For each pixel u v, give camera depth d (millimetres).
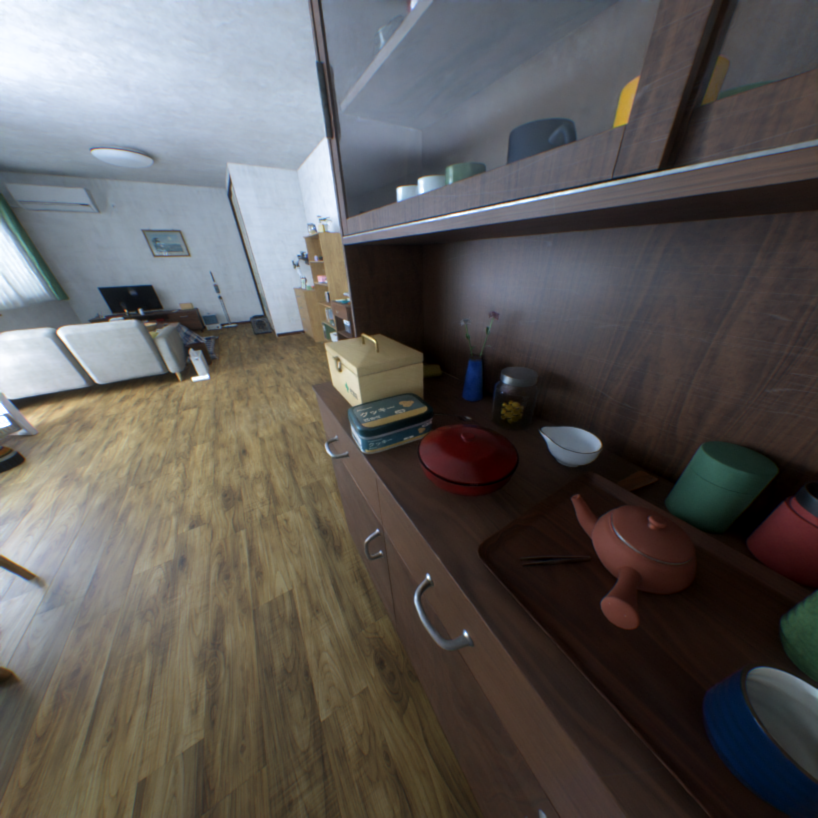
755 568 343
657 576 300
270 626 1044
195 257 5236
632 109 216
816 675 251
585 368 565
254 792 719
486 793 556
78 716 848
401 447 604
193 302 5499
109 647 999
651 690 257
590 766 224
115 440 2176
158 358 2981
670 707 247
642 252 435
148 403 2738
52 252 4356
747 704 193
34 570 1259
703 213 302
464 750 610
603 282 493
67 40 1648
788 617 272
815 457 351
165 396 2873
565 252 532
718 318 387
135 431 2286
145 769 756
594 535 360
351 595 1133
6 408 2130
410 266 901
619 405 530
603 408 558
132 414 2546
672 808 206
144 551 1329
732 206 257
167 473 1819
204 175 4279
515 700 318
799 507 330
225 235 5324
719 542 368
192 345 3655
